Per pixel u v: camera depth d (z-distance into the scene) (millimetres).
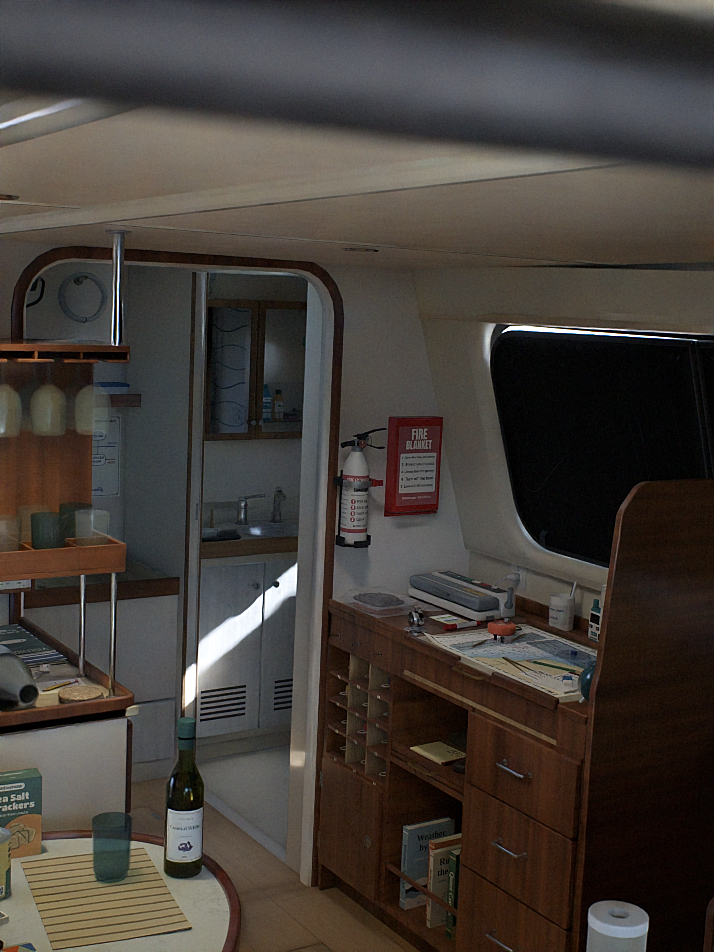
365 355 4021
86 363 3045
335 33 144
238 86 142
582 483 3767
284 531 5603
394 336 4066
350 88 148
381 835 3858
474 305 3853
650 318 3276
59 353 2926
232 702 5220
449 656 3526
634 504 3058
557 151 171
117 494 5333
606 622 3068
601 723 3101
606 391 3551
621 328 3354
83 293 5150
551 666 3477
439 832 3855
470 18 153
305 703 4197
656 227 2209
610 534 3735
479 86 156
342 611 3983
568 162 1440
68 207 2566
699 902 3367
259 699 5293
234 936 2351
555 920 3199
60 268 5089
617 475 3626
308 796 4163
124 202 2426
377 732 3922
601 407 3589
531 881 3269
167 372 4962
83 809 2907
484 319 3825
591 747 3096
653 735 3197
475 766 3440
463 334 3945
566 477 3818
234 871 4274
